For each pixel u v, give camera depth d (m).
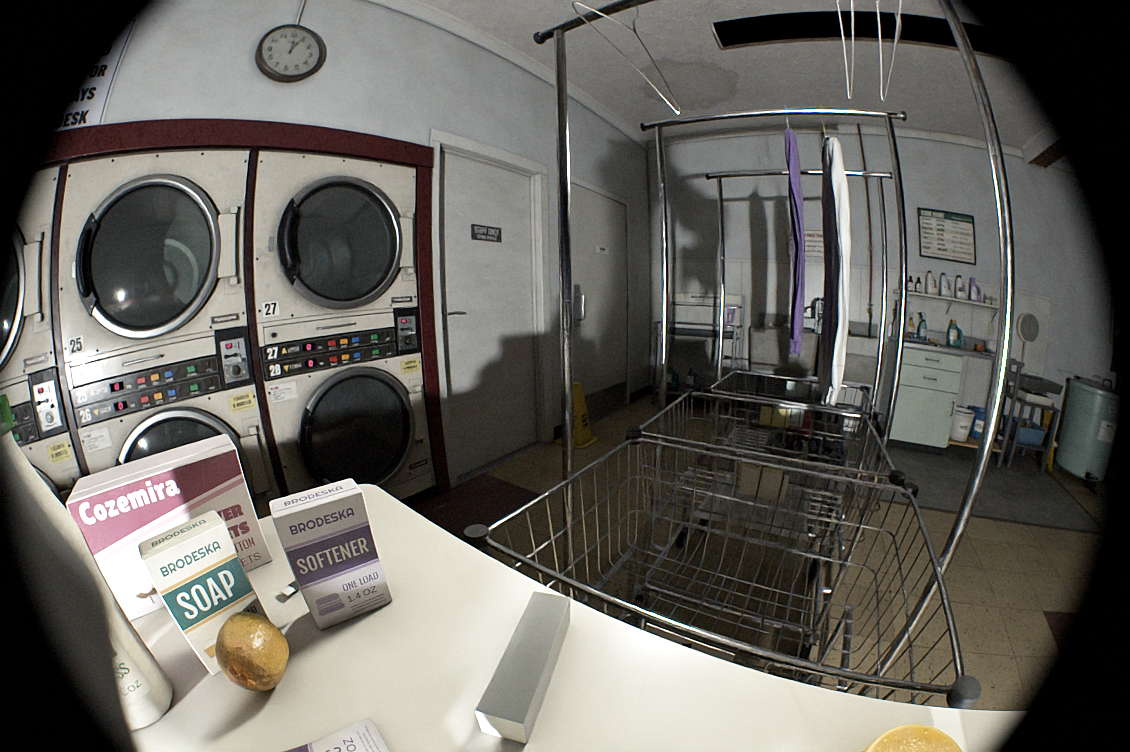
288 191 1.193
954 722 0.077
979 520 1.225
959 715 0.078
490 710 0.141
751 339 2.970
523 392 2.745
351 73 1.236
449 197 1.972
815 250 2.908
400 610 0.234
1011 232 0.220
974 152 1.542
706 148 3.274
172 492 0.189
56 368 0.525
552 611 0.211
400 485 1.890
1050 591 0.535
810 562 1.341
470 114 1.855
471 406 2.366
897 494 1.718
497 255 2.349
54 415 0.524
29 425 0.420
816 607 0.929
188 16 0.493
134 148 0.588
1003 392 0.273
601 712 0.159
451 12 1.464
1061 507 0.927
